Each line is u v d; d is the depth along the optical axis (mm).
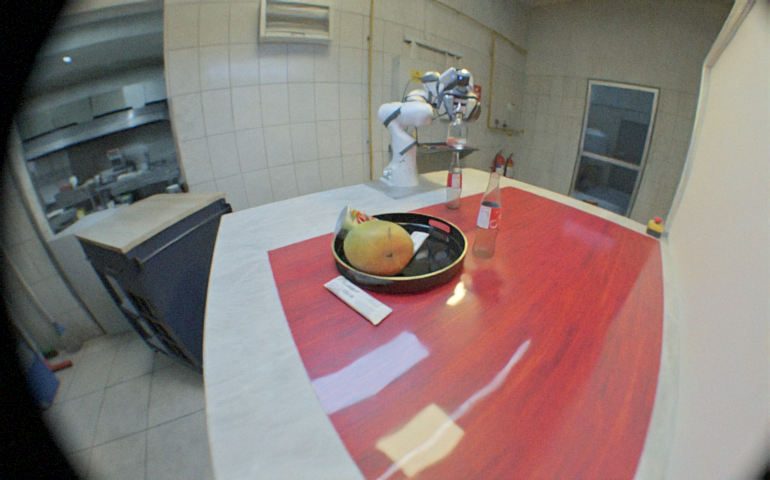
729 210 244
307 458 173
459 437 211
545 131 3109
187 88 876
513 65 2746
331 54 1388
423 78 1065
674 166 1838
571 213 898
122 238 453
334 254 488
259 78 1156
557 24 2301
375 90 1744
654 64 1612
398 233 443
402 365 305
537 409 234
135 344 839
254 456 158
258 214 782
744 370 93
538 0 2198
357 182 1991
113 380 572
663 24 1306
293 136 1483
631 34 1656
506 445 197
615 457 152
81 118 1657
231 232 642
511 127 3237
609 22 1784
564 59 2468
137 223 565
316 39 1200
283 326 347
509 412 235
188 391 744
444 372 296
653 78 1693
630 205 2427
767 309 93
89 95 1630
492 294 450
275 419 207
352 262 440
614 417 198
